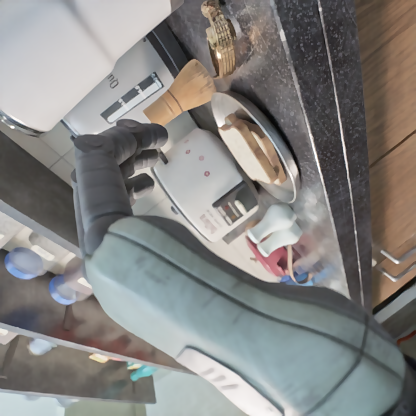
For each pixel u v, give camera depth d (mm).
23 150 522
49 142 544
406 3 172
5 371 675
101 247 74
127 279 69
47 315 625
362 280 410
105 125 347
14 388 667
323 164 205
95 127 343
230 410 1176
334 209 250
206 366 77
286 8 125
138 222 74
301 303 69
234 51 176
